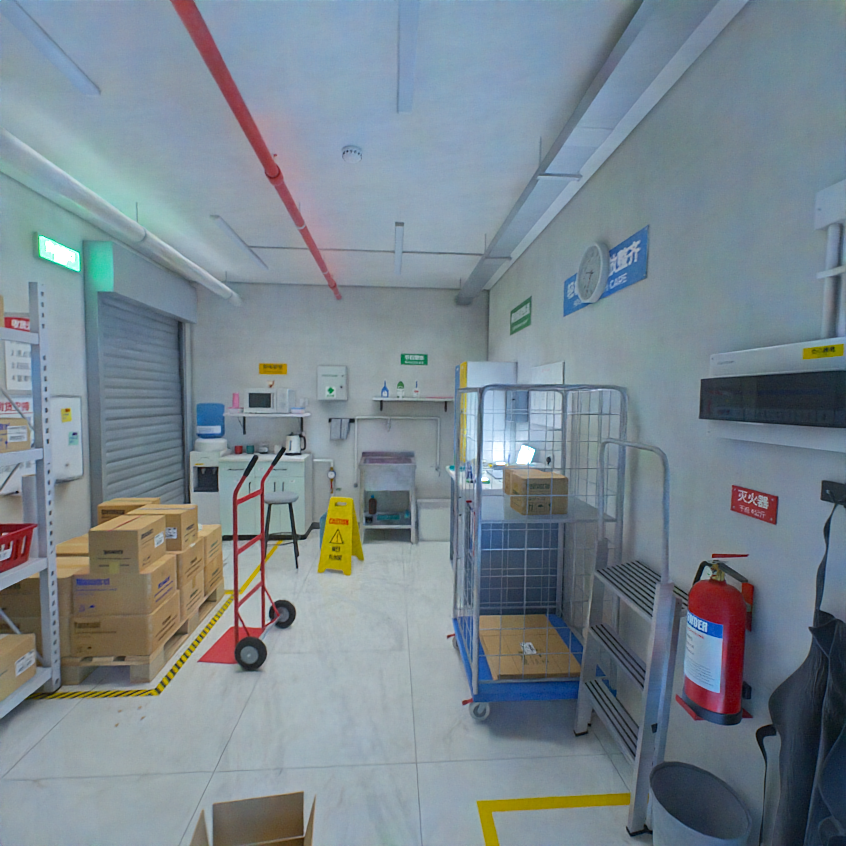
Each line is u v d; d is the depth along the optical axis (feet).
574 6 4.432
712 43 4.829
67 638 7.265
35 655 6.813
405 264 13.085
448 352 15.975
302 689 7.238
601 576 5.939
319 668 7.805
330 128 6.502
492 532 8.705
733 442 4.490
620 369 6.732
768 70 4.101
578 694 6.321
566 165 6.410
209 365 15.434
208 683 7.358
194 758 5.831
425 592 10.918
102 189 8.520
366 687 7.309
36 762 5.730
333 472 15.643
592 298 7.416
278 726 6.418
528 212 8.039
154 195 8.753
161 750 5.954
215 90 5.719
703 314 4.940
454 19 4.603
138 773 5.587
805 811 3.448
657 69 4.528
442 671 7.763
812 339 3.652
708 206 4.874
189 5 3.929
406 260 12.703
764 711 4.087
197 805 5.161
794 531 3.801
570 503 7.339
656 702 4.780
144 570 7.434
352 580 11.581
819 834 3.173
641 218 6.193
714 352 4.767
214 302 15.322
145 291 11.320
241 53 5.095
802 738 3.468
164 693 7.096
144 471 12.182
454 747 6.072
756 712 4.177
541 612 8.871
